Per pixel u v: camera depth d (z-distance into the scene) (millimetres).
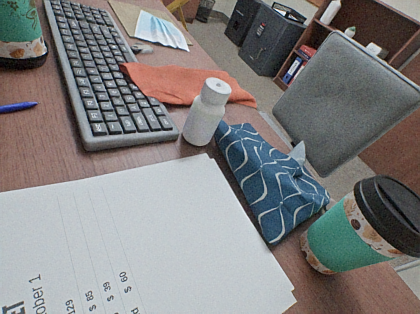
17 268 182
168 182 294
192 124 331
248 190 313
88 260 204
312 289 270
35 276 183
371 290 301
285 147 456
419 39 1679
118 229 232
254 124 470
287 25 2219
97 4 579
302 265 288
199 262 240
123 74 386
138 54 486
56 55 383
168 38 574
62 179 247
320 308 258
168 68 462
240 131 433
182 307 207
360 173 2000
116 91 344
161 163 310
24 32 304
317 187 392
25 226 203
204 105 314
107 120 298
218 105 310
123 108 325
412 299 316
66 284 187
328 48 865
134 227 239
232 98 482
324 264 274
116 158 291
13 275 178
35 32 318
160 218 257
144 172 290
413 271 1075
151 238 238
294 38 2416
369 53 757
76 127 300
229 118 451
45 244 200
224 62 2516
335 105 846
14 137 258
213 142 384
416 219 214
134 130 306
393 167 1971
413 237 196
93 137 276
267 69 2603
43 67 352
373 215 212
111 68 379
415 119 1798
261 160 318
